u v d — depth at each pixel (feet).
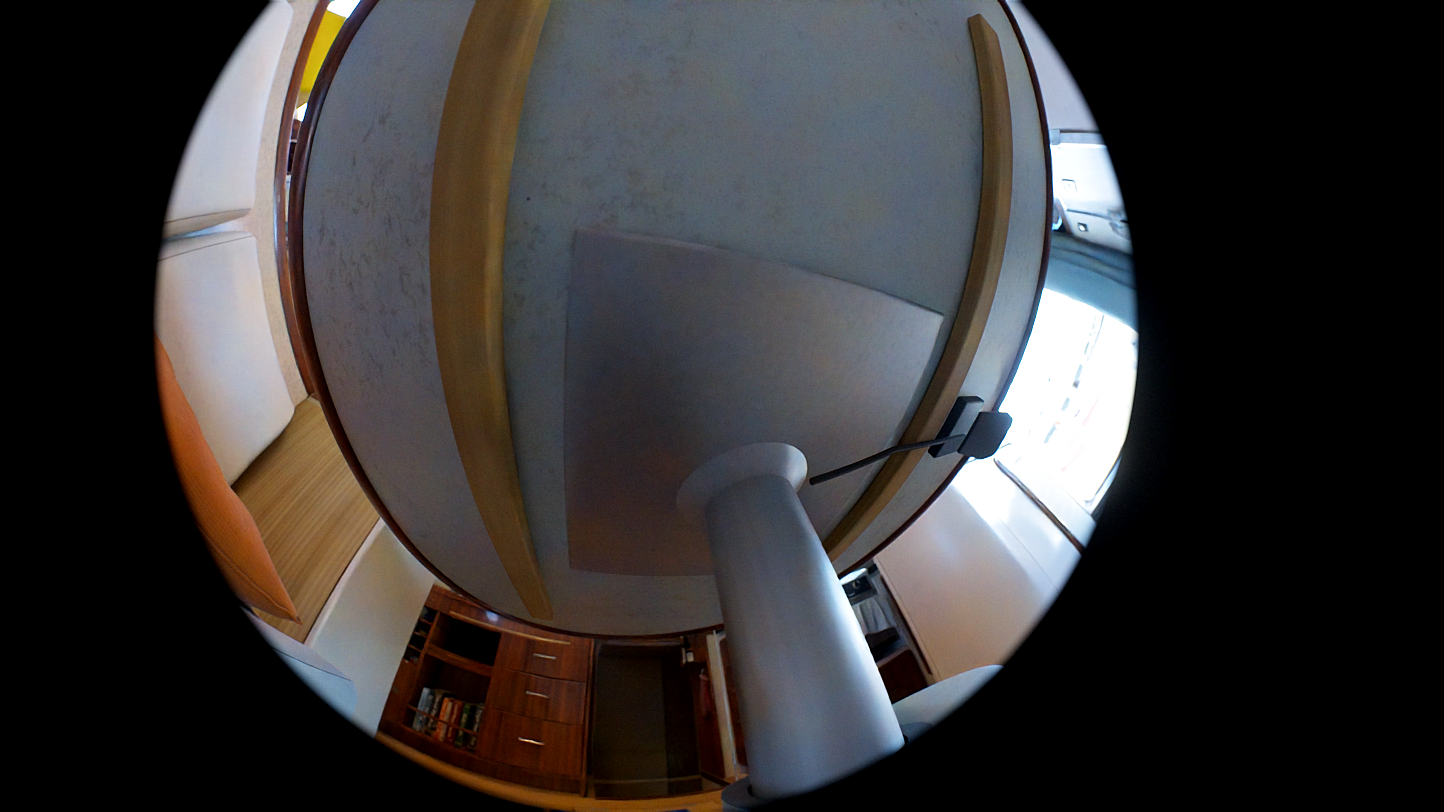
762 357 0.494
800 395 0.527
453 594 2.748
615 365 0.492
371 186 0.391
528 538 0.708
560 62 0.349
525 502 0.682
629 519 0.648
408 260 0.452
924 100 0.338
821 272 0.483
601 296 0.451
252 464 0.601
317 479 0.920
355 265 0.444
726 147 0.410
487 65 0.291
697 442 0.557
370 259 0.443
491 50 0.281
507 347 0.519
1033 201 0.373
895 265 0.477
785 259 0.474
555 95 0.371
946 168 0.391
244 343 0.628
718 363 0.495
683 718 2.239
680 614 1.095
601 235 0.419
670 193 0.436
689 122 0.395
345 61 0.258
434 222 0.373
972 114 0.321
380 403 0.571
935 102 0.334
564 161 0.412
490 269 0.413
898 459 0.643
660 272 0.440
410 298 0.478
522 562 0.721
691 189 0.434
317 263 0.431
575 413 0.525
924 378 0.587
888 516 0.865
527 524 0.704
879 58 0.317
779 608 0.274
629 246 0.426
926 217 0.437
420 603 1.030
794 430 0.559
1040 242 0.425
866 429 0.579
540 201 0.433
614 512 0.636
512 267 0.468
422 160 0.388
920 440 0.591
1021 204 0.388
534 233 0.451
